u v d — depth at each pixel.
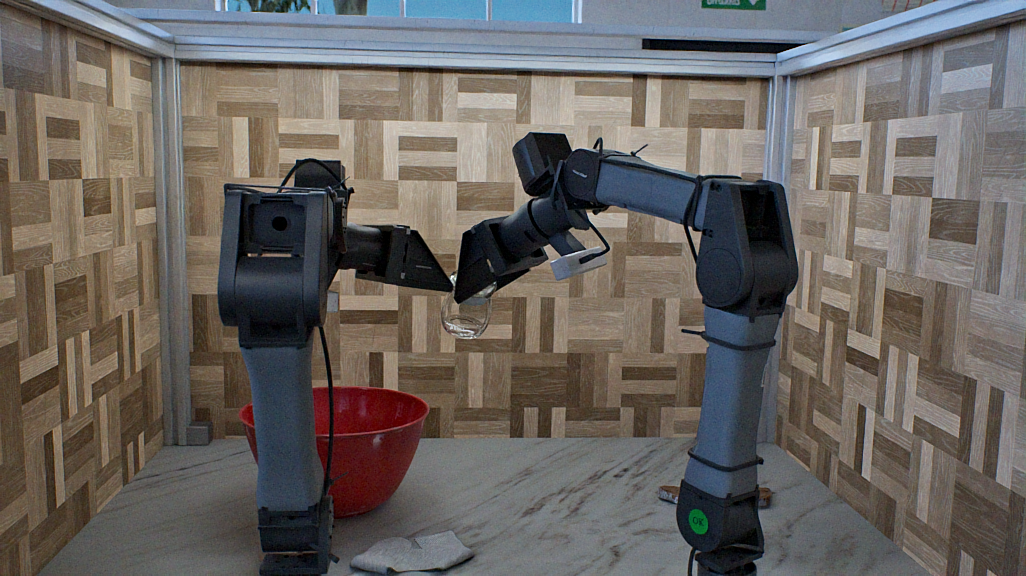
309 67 1.623
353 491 1.289
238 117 1.625
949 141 1.156
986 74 1.078
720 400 0.907
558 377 1.740
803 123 1.624
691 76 1.680
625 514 1.374
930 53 1.203
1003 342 1.041
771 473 1.574
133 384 1.488
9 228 1.056
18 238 1.079
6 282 1.050
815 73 1.574
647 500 1.433
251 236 0.822
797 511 1.400
